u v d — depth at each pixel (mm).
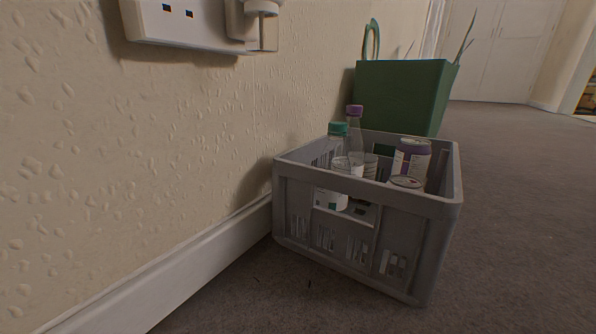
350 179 307
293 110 469
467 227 502
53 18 171
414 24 1346
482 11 3583
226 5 245
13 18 156
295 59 436
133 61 219
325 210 346
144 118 238
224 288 341
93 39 192
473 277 374
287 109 451
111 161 222
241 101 345
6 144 166
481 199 625
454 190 279
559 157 1010
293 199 381
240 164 373
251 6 233
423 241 285
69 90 187
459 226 505
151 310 276
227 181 357
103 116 209
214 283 349
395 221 297
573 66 2493
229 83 319
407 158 454
